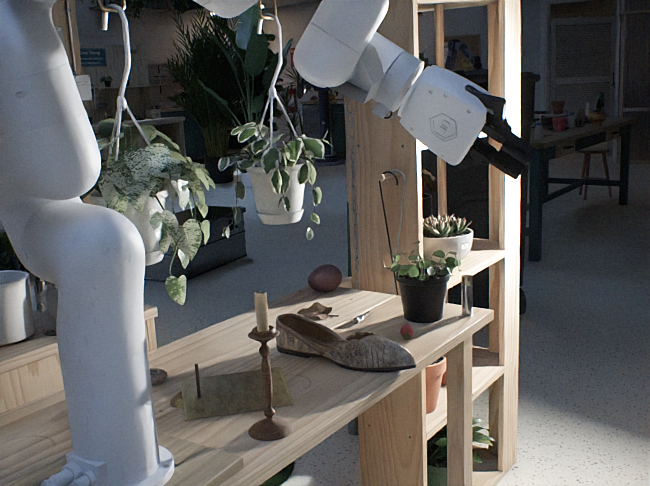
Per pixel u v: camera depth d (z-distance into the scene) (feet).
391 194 5.322
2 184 2.487
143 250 2.526
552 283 13.573
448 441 4.646
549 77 31.539
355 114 5.364
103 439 2.529
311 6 37.768
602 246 16.191
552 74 31.409
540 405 8.635
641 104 29.634
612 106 31.884
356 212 5.385
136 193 3.135
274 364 3.879
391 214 5.358
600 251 15.757
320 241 18.206
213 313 12.853
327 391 3.505
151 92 37.480
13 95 2.190
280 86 30.550
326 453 7.794
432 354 3.935
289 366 3.841
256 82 31.096
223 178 30.165
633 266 14.432
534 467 7.280
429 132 3.073
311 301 4.963
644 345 10.303
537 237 15.059
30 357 3.681
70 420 2.580
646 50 41.050
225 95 29.502
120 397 2.519
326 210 22.548
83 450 2.560
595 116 18.194
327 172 31.999
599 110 18.404
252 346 4.165
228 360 3.970
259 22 4.210
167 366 3.927
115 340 2.476
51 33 2.254
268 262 16.337
